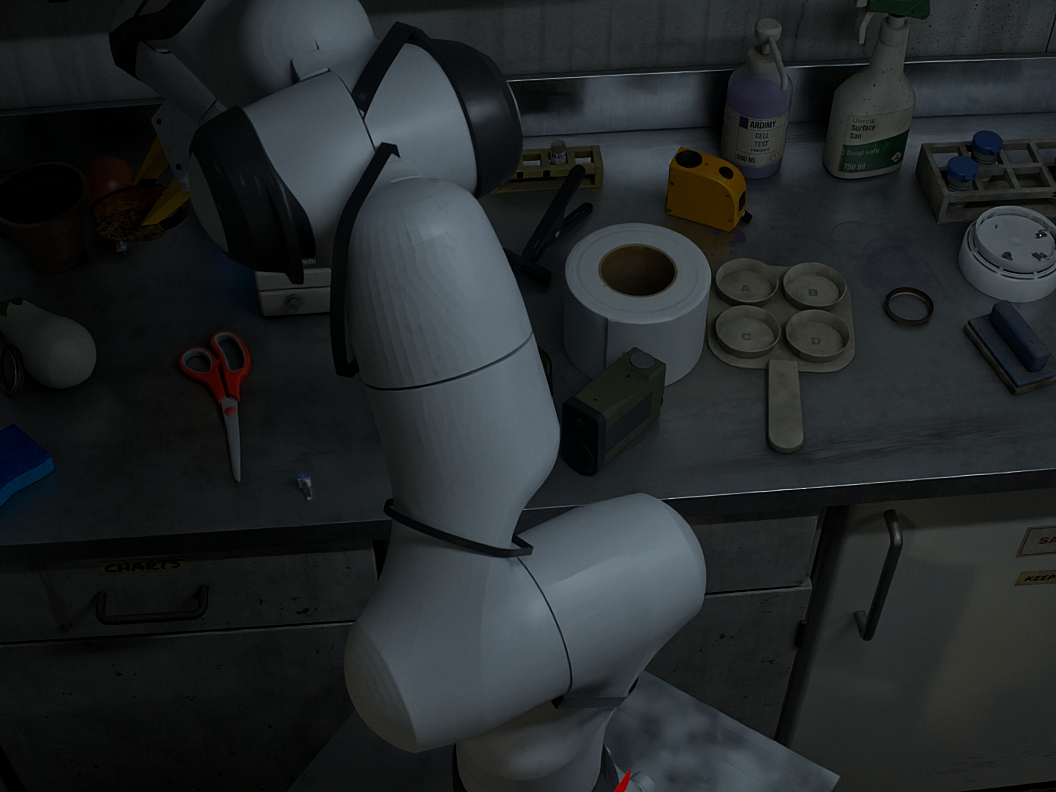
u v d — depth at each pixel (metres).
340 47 0.980
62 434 1.581
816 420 1.595
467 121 0.945
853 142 1.810
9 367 1.645
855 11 1.826
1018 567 1.772
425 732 0.936
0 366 1.624
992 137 1.807
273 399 1.614
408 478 0.925
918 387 1.626
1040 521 1.705
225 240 0.936
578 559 0.970
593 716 1.033
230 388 1.610
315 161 0.913
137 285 1.732
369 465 1.554
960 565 1.756
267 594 1.608
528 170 1.815
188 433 1.582
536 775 1.055
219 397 1.601
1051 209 1.818
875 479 1.541
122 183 1.767
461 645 0.927
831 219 1.808
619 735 1.316
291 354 1.658
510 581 0.941
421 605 0.930
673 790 1.280
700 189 1.762
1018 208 1.749
